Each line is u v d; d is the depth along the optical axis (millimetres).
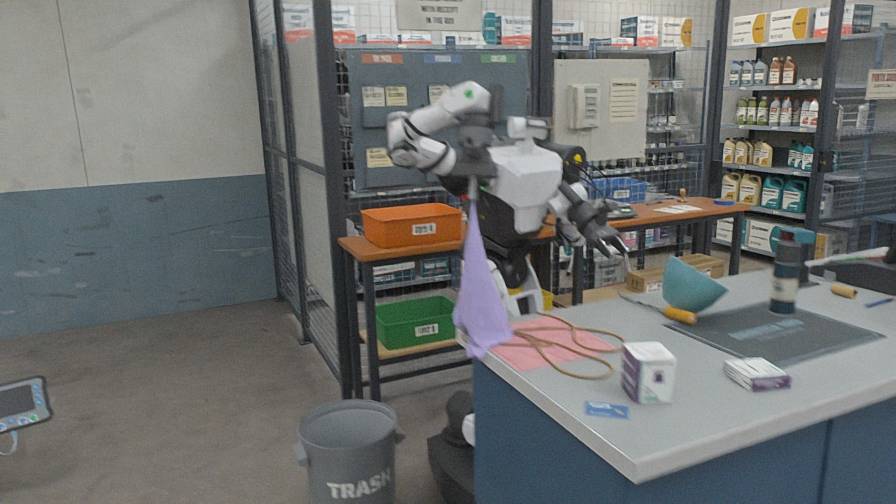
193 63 4446
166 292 4696
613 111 3540
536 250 3548
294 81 3480
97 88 4237
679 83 5756
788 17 5185
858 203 4581
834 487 1465
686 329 1696
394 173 3063
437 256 2861
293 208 3895
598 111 3452
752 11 5989
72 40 4121
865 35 4231
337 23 4371
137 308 4635
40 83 4099
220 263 4814
